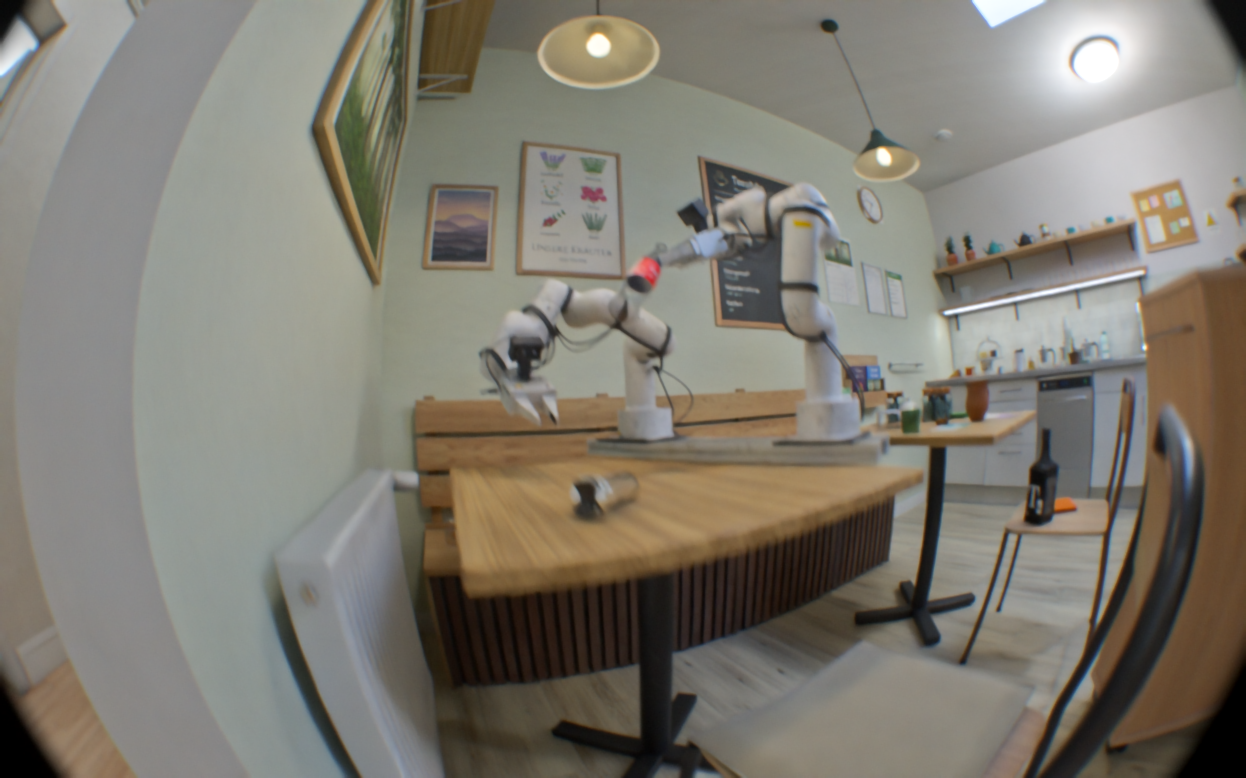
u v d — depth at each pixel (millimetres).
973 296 2677
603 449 1239
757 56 1768
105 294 115
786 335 2120
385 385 1428
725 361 1961
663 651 733
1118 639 249
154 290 149
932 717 255
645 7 1465
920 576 1164
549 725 872
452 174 1576
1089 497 1279
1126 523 849
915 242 2825
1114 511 428
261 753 135
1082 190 1467
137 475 122
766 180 2188
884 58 1542
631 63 981
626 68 998
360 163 726
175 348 182
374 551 558
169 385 173
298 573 289
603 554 396
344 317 810
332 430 693
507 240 1644
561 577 374
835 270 2325
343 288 783
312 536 365
